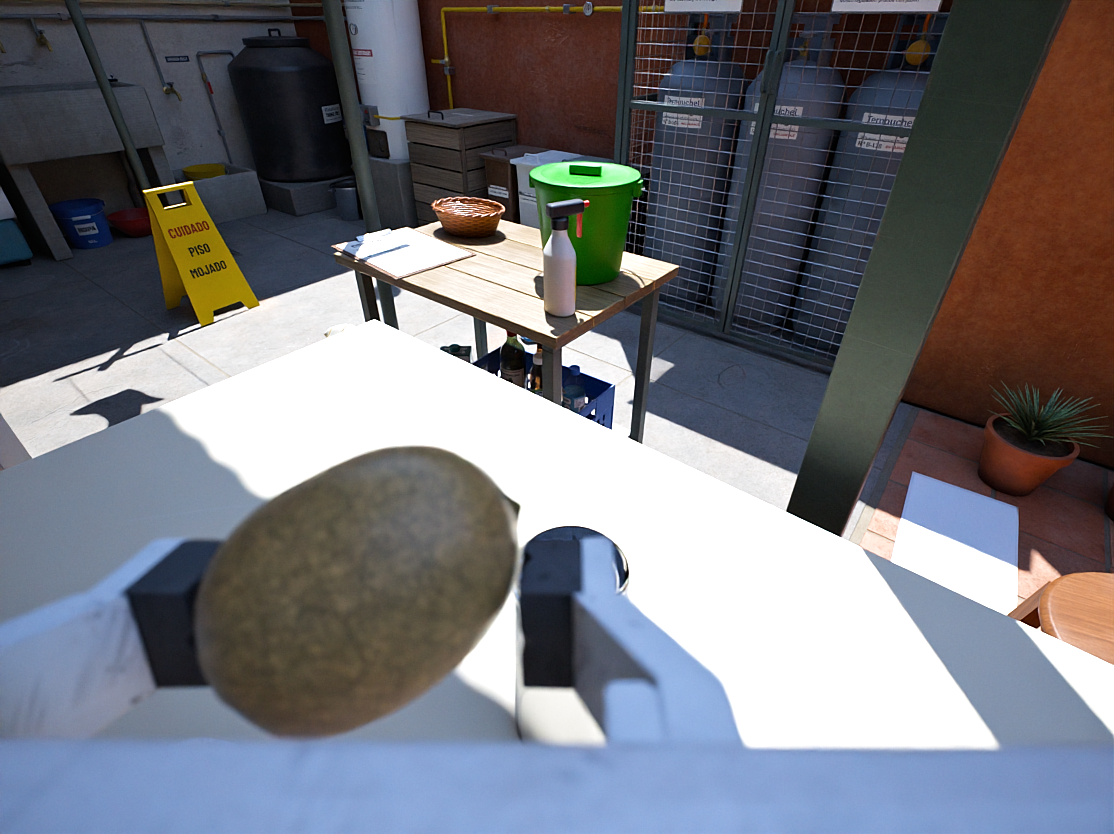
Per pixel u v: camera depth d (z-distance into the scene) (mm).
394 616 70
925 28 1832
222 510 521
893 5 1680
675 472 569
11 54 3262
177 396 2180
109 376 2297
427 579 72
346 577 69
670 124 2384
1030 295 1781
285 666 68
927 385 2092
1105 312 1687
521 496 539
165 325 2681
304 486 80
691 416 2092
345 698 72
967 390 2015
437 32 3530
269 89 3804
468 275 1284
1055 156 1604
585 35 2936
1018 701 380
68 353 2451
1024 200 1688
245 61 3771
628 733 56
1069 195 1622
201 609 72
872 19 2184
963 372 1998
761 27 2427
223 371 2338
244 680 68
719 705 59
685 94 2287
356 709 74
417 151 3403
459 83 3602
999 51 357
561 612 81
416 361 749
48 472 563
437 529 74
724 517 518
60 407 2114
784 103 2080
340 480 77
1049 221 1674
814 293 2341
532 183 1170
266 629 68
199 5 3862
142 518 512
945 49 372
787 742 357
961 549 1572
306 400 672
